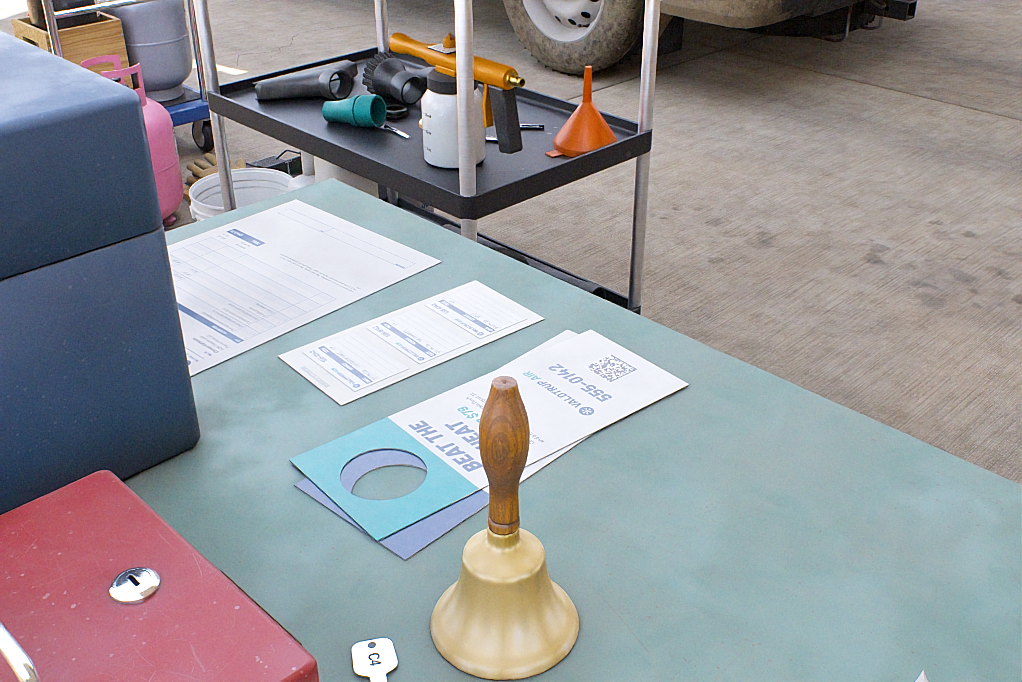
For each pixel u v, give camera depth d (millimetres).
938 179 3077
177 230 1070
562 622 596
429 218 2474
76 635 492
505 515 564
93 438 694
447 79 1735
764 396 810
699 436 767
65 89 638
